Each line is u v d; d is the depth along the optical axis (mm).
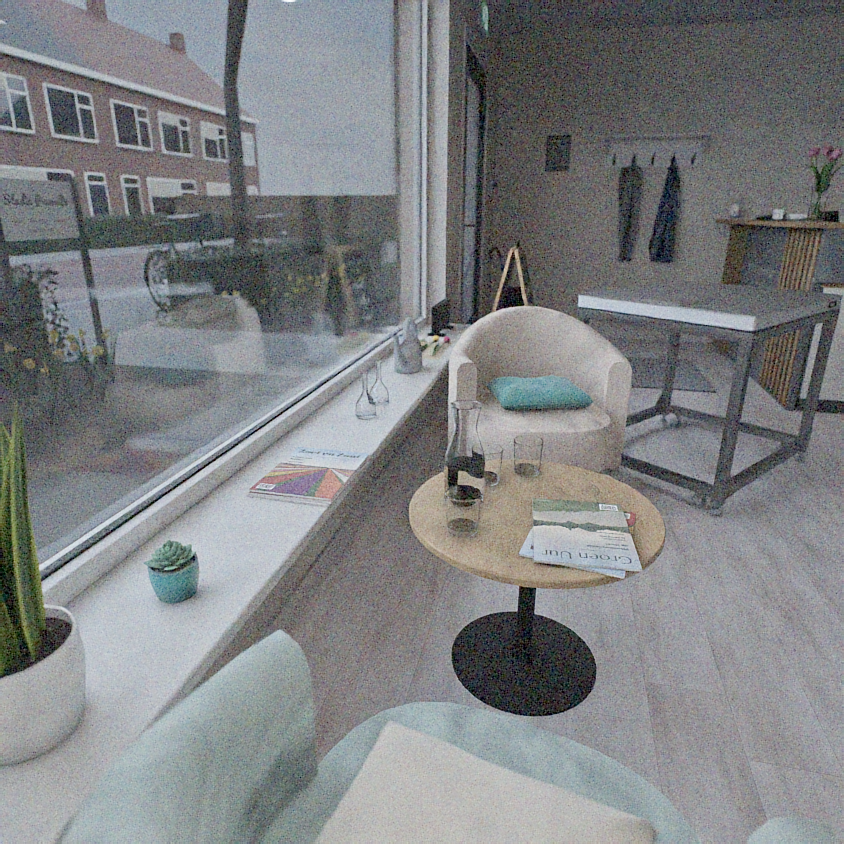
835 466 2785
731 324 2117
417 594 1841
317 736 1341
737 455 2907
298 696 720
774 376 3779
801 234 3524
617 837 608
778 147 4851
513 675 1502
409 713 874
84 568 1056
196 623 979
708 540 2151
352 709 1414
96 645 928
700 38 4737
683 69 4828
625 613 1757
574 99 5070
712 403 3701
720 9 4376
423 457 2869
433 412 3421
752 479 2446
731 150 4931
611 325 5594
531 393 2122
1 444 727
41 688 708
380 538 2156
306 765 760
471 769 682
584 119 5101
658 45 4814
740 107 4823
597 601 1811
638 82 4926
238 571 1120
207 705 632
